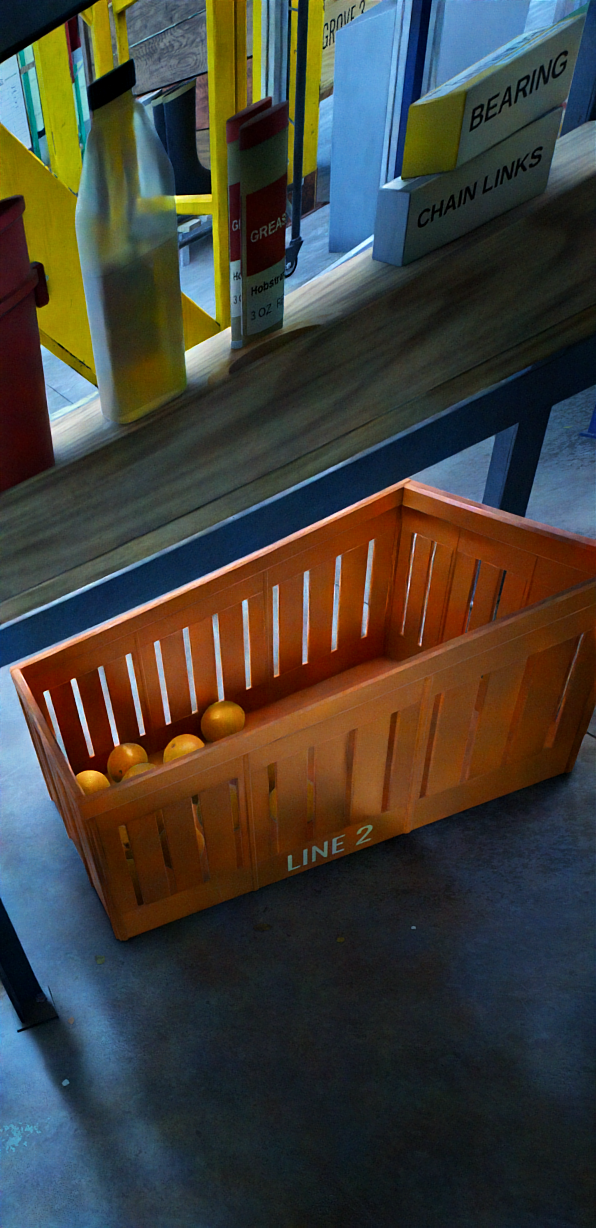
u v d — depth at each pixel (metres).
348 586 1.135
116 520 0.609
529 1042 0.745
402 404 0.602
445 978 0.815
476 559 0.977
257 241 0.726
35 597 0.636
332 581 1.124
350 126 2.601
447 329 0.576
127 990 0.940
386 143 2.167
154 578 0.639
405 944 0.858
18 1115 0.869
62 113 5.647
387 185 0.820
